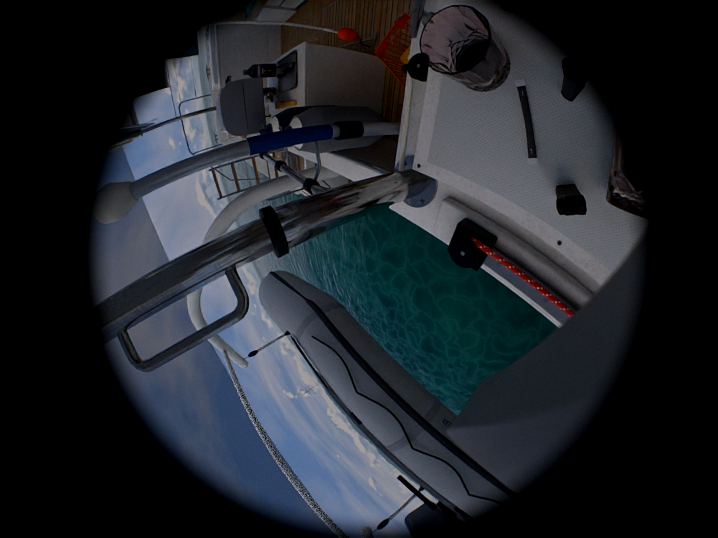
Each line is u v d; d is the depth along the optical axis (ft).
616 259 0.426
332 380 3.042
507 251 0.914
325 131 0.907
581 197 0.363
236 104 2.295
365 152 3.014
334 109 1.905
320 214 0.820
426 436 2.167
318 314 3.644
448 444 2.000
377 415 2.509
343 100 3.244
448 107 0.763
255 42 4.599
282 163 1.990
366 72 3.081
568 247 0.606
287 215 0.741
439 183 1.177
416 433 2.213
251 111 2.553
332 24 3.309
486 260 0.971
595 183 0.422
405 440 2.191
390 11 2.270
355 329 3.635
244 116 2.526
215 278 0.620
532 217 0.706
